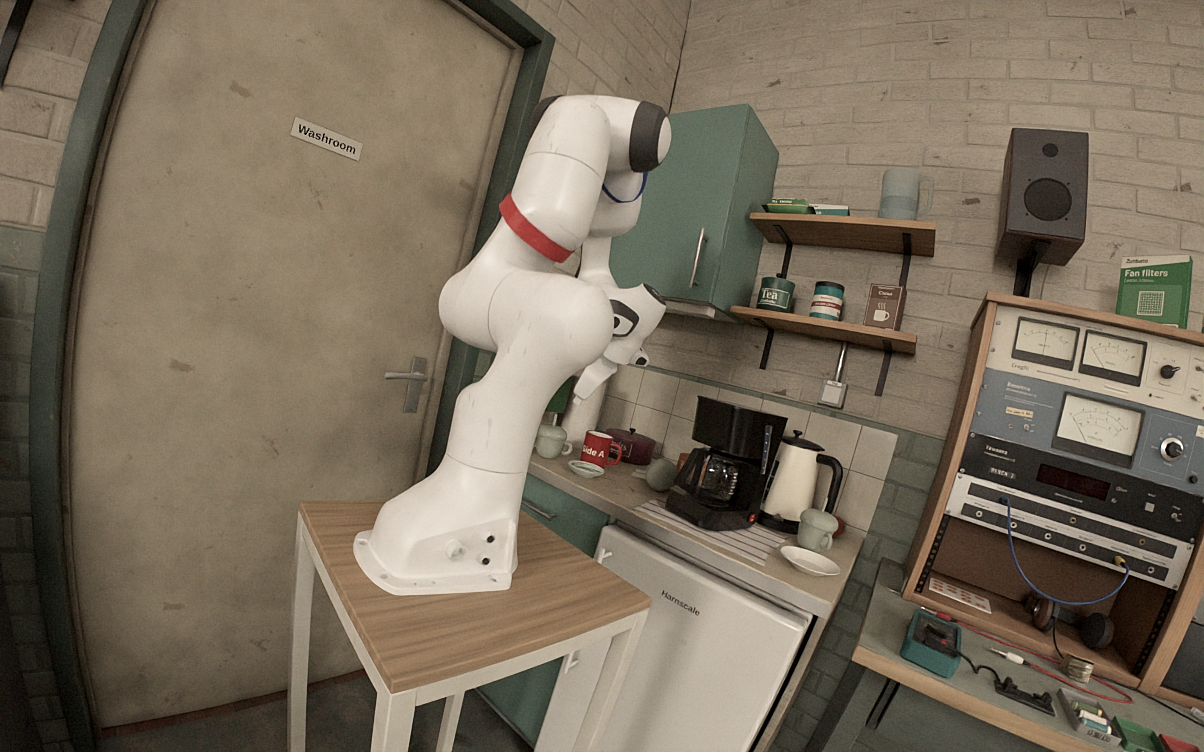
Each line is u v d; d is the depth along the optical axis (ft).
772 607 2.437
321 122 2.940
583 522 3.492
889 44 3.479
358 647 1.328
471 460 1.751
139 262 2.372
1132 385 1.713
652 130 1.849
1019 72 2.658
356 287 3.492
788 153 4.260
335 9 2.724
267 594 3.486
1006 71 2.746
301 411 3.408
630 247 4.448
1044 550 2.463
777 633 2.325
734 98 4.716
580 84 4.216
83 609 2.428
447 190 3.831
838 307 3.574
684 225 4.035
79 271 2.086
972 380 2.386
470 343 1.933
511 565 1.838
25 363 1.851
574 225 1.722
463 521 1.690
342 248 3.328
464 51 3.540
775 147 4.226
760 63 4.476
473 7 3.352
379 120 3.235
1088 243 2.402
